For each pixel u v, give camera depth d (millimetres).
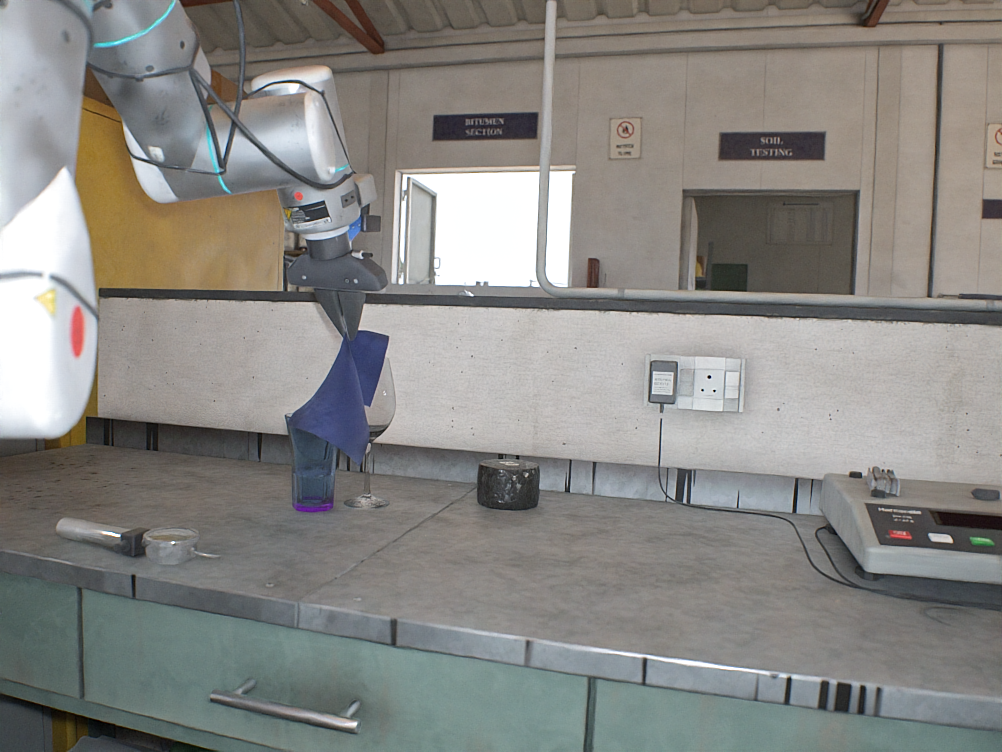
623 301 1268
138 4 608
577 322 1291
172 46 658
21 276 343
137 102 683
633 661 623
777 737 606
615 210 4441
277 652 734
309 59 4947
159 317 1527
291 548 882
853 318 1170
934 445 1144
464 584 782
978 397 1124
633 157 4393
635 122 4380
